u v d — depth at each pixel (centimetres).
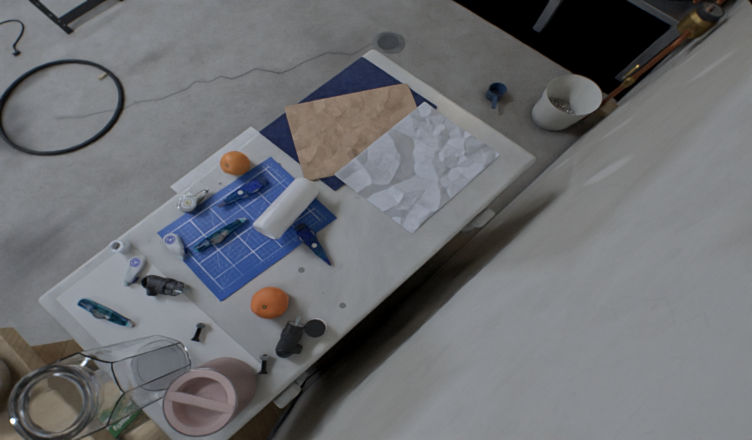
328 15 186.3
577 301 30.7
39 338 144.4
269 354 63.3
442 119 75.2
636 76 132.9
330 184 71.2
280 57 179.5
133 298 65.9
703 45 107.2
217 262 67.4
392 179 71.7
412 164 72.5
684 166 38.0
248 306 65.5
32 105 173.2
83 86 175.8
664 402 15.9
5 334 60.6
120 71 178.0
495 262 72.0
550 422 20.5
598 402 19.0
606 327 24.3
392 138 73.5
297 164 72.8
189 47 181.5
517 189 160.3
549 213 72.2
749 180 25.9
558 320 30.4
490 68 177.2
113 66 178.8
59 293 66.3
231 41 182.3
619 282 28.0
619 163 62.2
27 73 176.0
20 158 165.7
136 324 64.6
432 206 70.2
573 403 20.4
